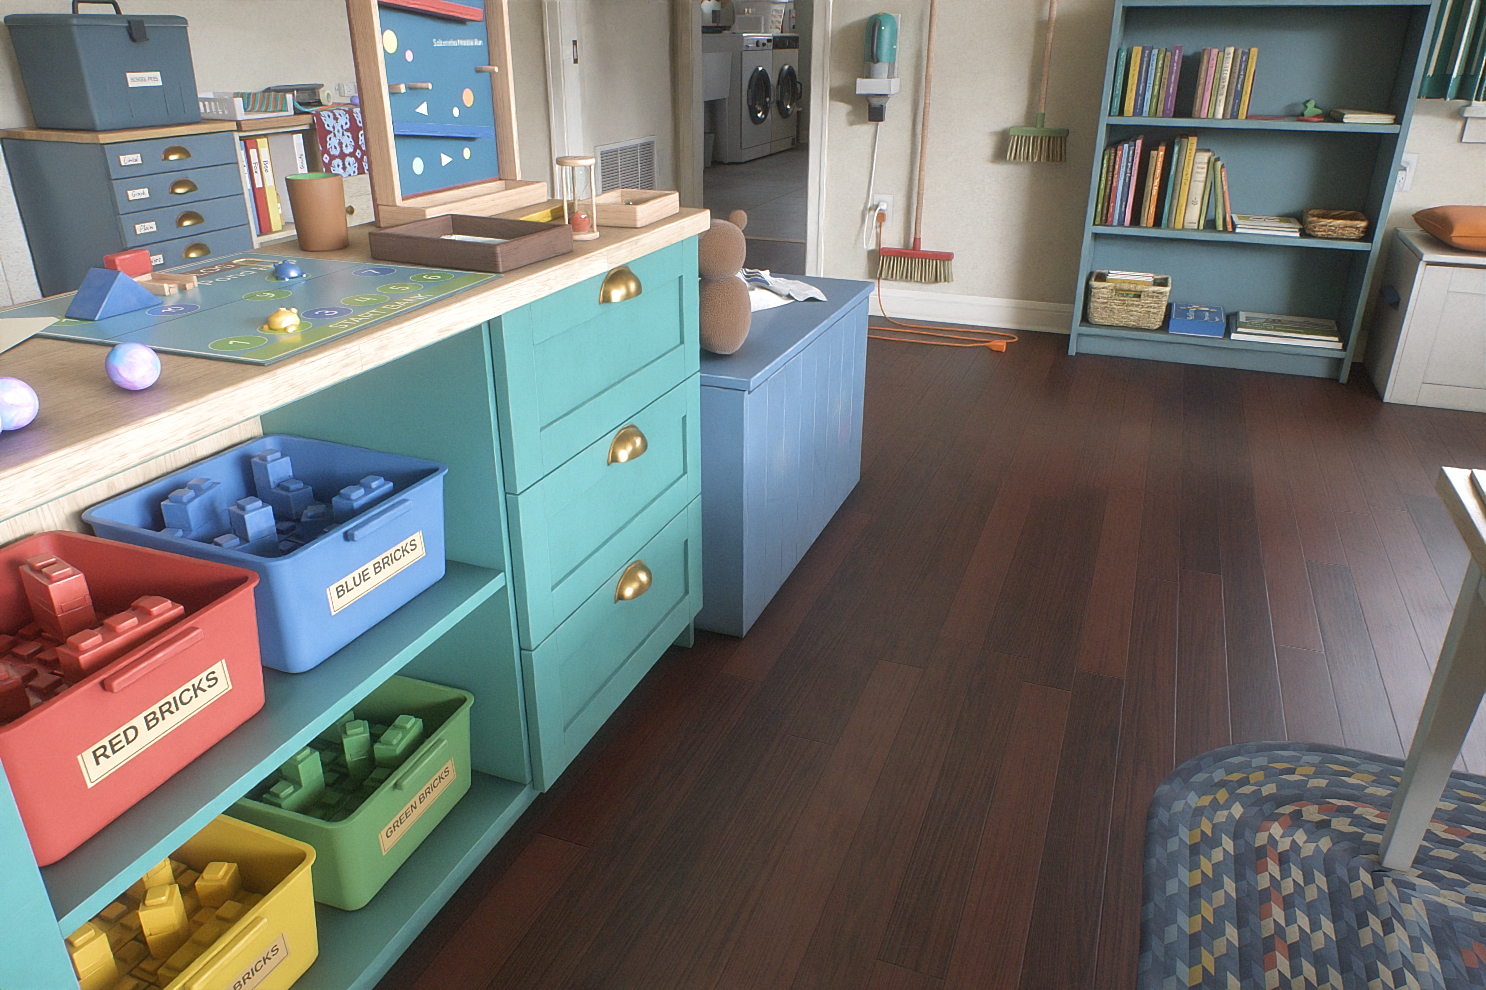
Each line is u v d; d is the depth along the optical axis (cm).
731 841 145.8
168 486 118.9
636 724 170.2
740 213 180.7
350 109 371.9
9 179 297.3
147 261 109.3
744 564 188.5
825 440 226.8
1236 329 345.7
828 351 218.5
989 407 313.5
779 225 601.8
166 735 91.0
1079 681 181.9
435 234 132.7
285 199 371.1
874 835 147.0
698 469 176.6
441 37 149.3
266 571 101.6
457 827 134.1
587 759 162.0
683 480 171.3
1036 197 377.9
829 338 217.7
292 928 109.5
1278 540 232.5
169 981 100.5
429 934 130.7
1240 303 364.3
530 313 121.2
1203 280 365.8
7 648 99.3
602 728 169.2
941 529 237.0
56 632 99.2
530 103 436.4
